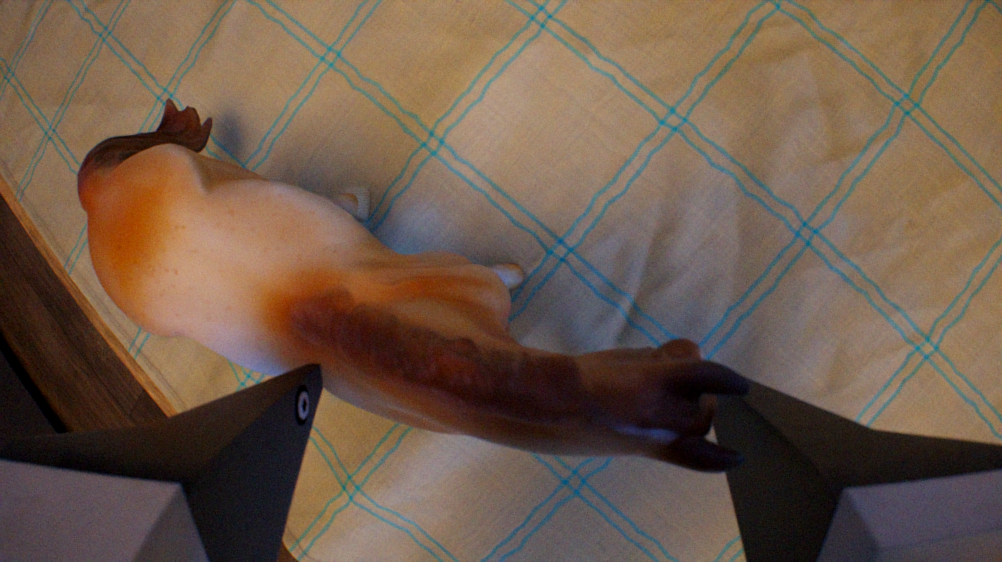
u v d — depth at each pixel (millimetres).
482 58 246
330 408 275
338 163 267
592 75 242
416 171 251
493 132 250
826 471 80
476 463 261
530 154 249
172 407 298
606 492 251
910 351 221
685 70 234
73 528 64
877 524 67
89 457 80
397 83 259
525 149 249
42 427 1207
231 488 88
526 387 98
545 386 97
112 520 66
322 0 265
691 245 238
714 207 235
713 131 233
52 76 307
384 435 262
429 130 250
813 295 228
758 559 99
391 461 259
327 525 268
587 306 247
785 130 227
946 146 212
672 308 241
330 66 266
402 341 115
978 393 215
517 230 252
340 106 266
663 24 234
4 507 65
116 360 1239
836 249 225
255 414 102
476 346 108
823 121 223
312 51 267
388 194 256
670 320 241
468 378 103
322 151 269
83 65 300
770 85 227
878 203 220
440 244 259
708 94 232
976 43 206
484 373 101
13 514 64
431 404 111
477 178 253
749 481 107
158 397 299
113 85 295
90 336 1254
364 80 263
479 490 262
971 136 210
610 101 241
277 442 109
